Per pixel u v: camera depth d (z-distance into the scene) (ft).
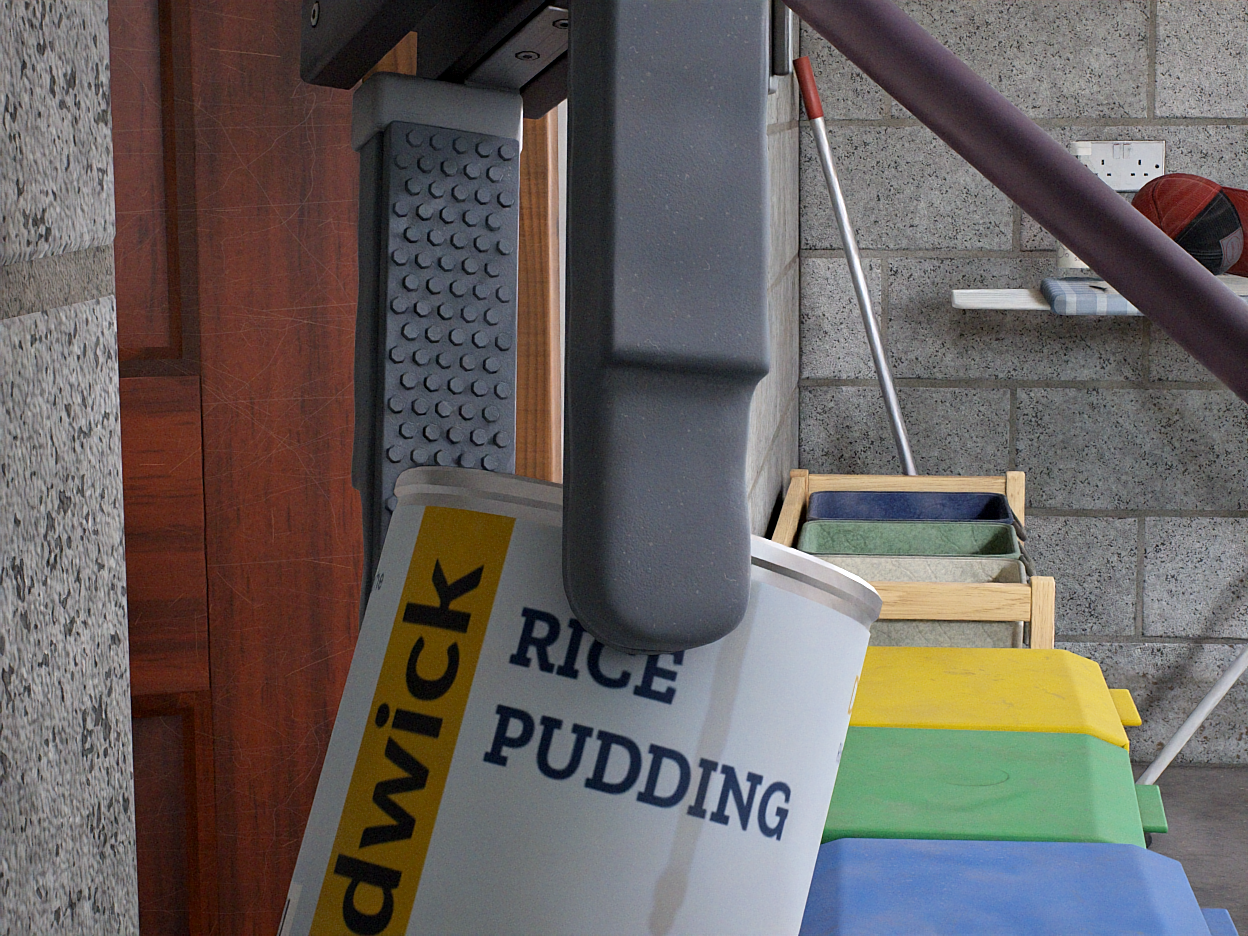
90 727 2.004
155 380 4.887
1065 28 13.511
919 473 13.958
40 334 1.882
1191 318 2.736
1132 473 13.822
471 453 1.330
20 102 1.824
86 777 1.996
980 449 13.901
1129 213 2.773
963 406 13.876
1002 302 12.552
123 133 4.832
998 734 8.034
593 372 1.053
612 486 1.046
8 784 1.824
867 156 13.732
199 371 4.910
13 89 1.810
